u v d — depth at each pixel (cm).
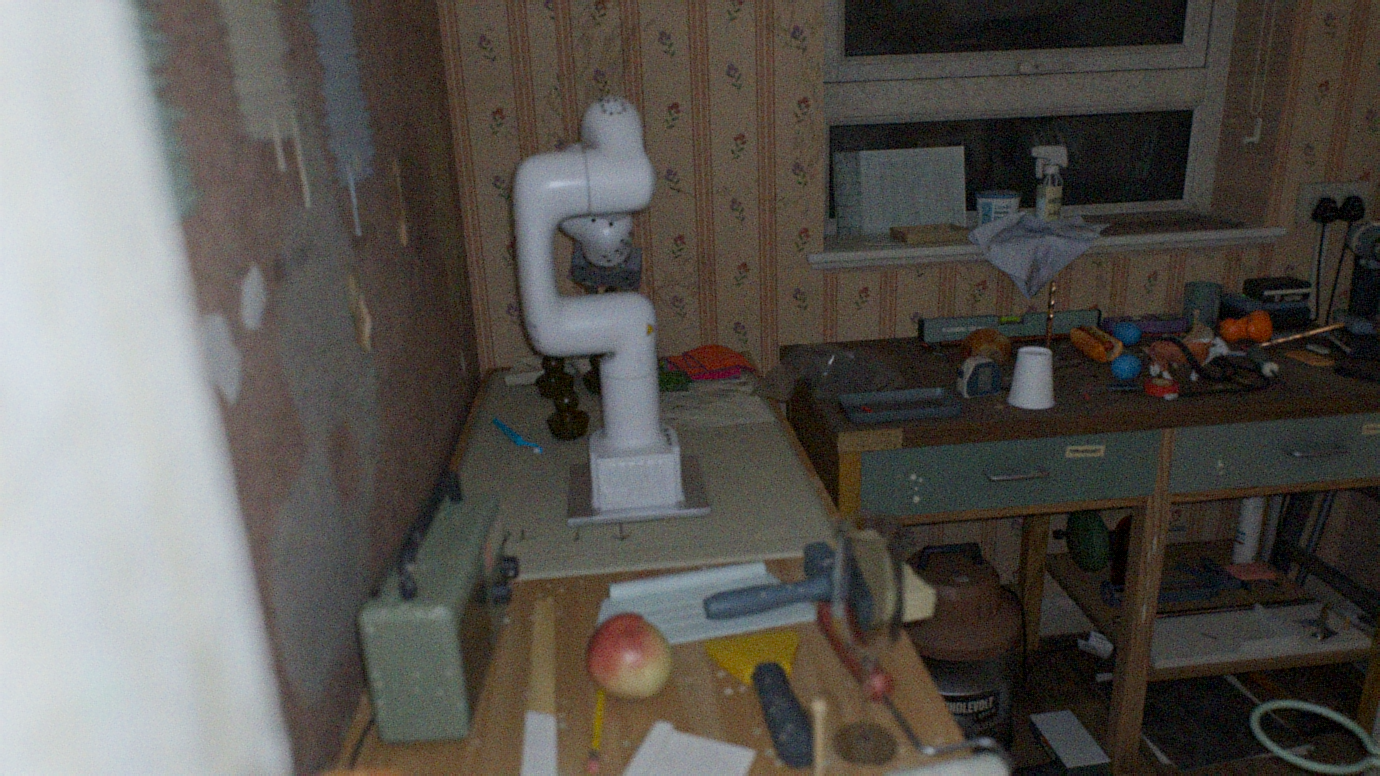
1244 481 171.4
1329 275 217.3
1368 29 200.3
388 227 127.3
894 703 89.8
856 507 165.2
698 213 197.9
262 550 75.9
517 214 115.8
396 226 131.9
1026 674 222.3
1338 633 190.1
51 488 18.4
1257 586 211.8
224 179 73.4
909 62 214.3
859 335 210.0
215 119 72.5
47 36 19.1
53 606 18.3
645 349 127.4
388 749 86.3
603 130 117.3
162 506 22.5
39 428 18.2
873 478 163.4
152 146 61.9
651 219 197.3
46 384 18.4
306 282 91.4
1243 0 213.3
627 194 115.6
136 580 21.2
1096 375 180.2
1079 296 212.5
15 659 17.1
